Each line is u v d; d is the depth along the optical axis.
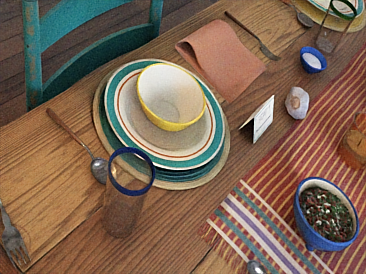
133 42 1.210
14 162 0.825
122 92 0.969
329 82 1.256
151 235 0.824
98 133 0.911
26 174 0.819
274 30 1.325
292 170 1.022
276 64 1.234
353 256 0.936
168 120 0.972
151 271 0.785
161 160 0.894
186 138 0.967
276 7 1.400
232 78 1.135
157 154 0.901
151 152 0.899
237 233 0.880
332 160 1.081
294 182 1.003
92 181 0.851
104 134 0.915
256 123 1.022
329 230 0.878
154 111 0.975
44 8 2.275
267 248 0.883
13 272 0.717
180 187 0.896
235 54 1.196
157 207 0.862
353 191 1.044
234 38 1.224
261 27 1.313
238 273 0.832
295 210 0.886
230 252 0.855
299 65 1.264
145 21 2.463
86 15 1.038
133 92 0.991
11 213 0.770
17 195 0.791
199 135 0.976
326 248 0.863
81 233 0.786
